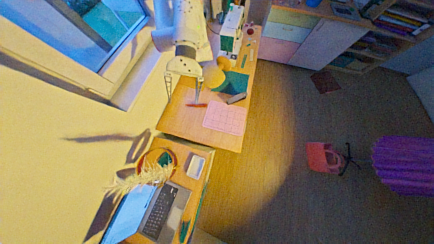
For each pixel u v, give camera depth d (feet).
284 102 5.357
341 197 3.829
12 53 0.797
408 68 5.541
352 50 4.867
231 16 2.475
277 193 3.940
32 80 0.751
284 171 4.218
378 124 4.884
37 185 0.862
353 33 3.771
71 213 1.163
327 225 3.519
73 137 1.097
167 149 1.859
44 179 0.908
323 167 3.634
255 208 3.774
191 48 0.968
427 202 3.583
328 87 5.685
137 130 1.995
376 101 5.359
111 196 1.699
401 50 4.168
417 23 3.271
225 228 3.560
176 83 2.964
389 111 5.136
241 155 4.460
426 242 3.115
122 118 1.645
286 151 4.500
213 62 3.204
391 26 3.677
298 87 5.685
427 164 1.913
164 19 1.228
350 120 4.979
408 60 5.181
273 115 5.105
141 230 1.807
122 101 1.769
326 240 3.355
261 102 5.362
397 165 2.320
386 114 5.075
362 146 4.517
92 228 1.443
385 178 2.541
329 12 3.564
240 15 2.501
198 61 2.624
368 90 5.617
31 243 0.835
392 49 4.337
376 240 3.260
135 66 2.054
